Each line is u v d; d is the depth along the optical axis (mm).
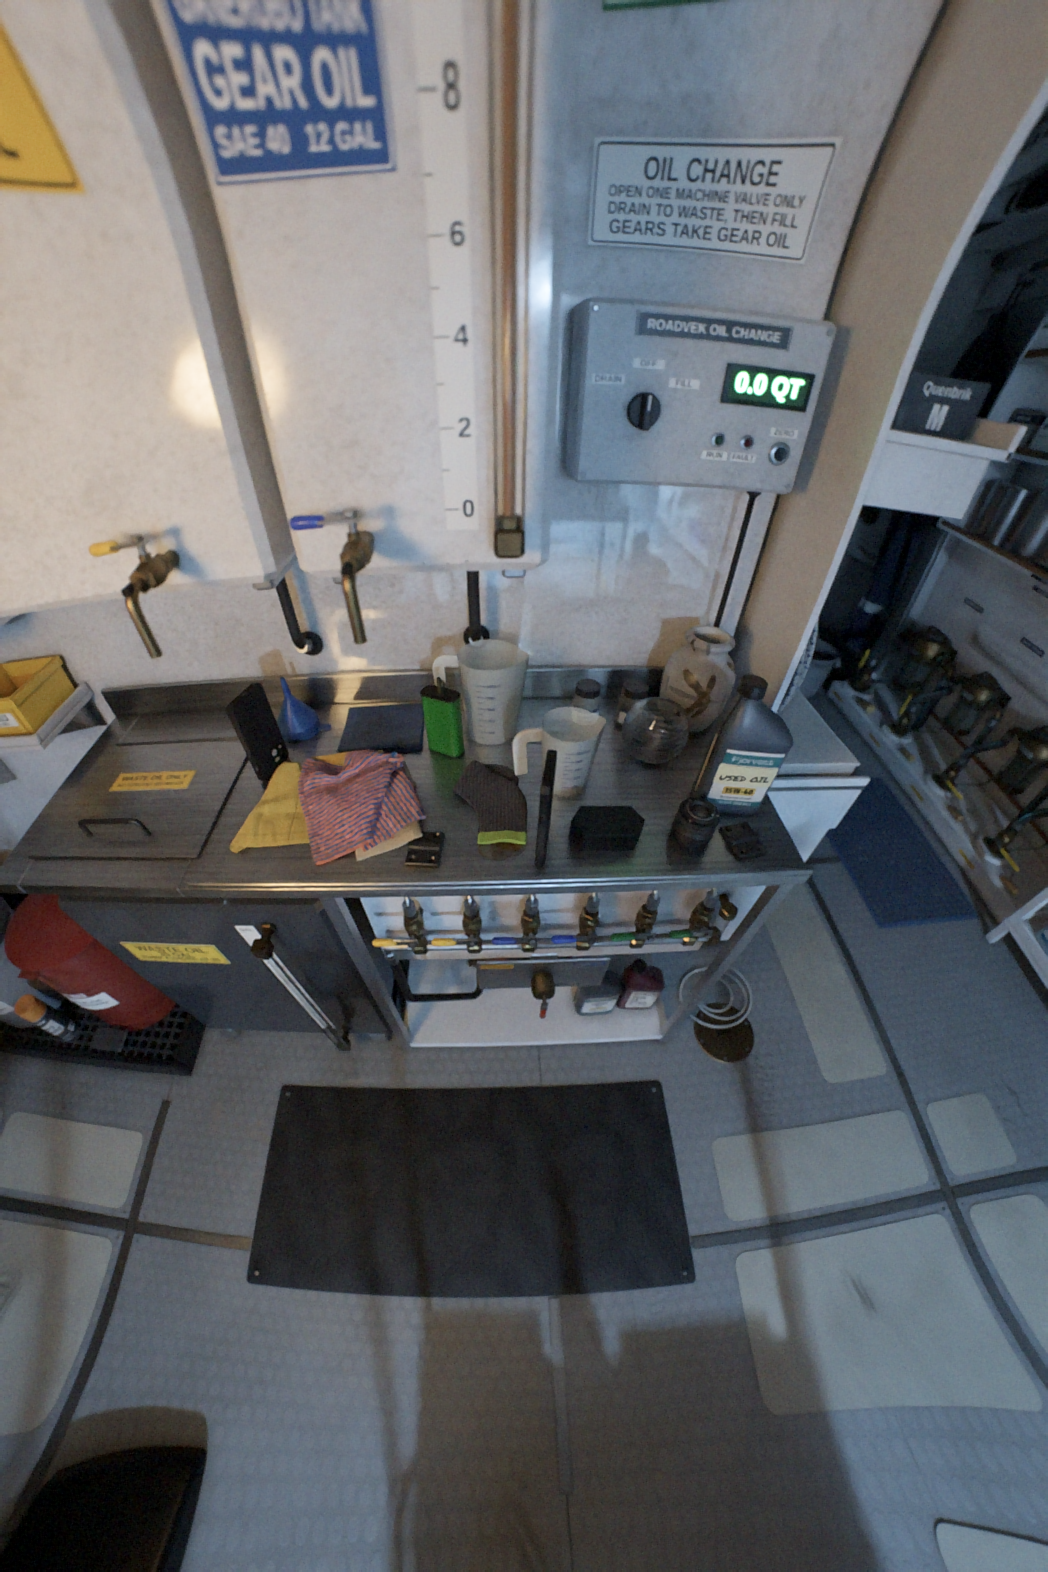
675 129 423
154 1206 1018
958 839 1711
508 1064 1297
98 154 281
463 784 812
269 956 813
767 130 424
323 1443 734
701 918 854
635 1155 1126
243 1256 962
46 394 379
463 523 507
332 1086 1254
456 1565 649
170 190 296
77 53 261
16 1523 692
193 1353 818
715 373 529
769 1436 730
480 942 923
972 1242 909
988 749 1701
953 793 1839
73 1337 820
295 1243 988
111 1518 663
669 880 688
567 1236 1008
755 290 527
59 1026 1178
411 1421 761
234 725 751
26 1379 781
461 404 423
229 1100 1216
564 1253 983
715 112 416
